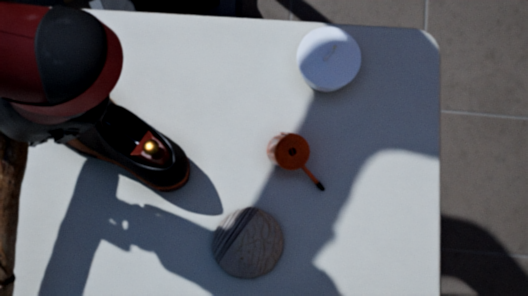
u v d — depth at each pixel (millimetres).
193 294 1119
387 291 1130
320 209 1151
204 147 1163
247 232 1122
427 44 1208
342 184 1159
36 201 1137
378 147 1173
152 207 1142
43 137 901
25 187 1141
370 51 1203
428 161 1171
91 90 736
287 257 1135
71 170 1148
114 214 1138
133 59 1186
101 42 732
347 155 1168
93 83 731
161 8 1725
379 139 1175
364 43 1205
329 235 1143
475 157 1943
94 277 1119
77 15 733
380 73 1196
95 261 1123
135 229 1134
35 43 705
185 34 1197
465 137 1952
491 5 2026
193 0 1750
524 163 1945
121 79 1179
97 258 1124
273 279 1128
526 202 1925
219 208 1145
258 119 1174
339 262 1136
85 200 1140
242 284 1124
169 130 1166
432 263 1141
